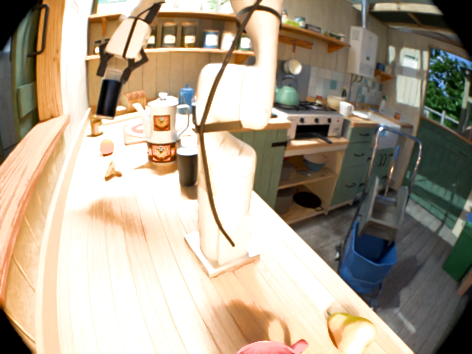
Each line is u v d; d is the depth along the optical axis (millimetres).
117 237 482
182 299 372
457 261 1285
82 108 1061
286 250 499
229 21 1508
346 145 1814
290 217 1914
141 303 350
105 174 699
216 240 416
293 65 1879
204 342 303
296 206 2056
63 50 561
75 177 679
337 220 2102
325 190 2133
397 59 2252
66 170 610
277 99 1647
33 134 467
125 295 357
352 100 2442
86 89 1194
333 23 1869
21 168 308
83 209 546
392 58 2317
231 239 406
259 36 299
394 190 2710
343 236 1904
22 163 324
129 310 332
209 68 309
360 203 1365
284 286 413
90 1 885
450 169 1904
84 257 411
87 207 556
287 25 1484
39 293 248
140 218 550
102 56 500
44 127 516
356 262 1168
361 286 1181
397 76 2340
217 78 292
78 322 280
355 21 1952
